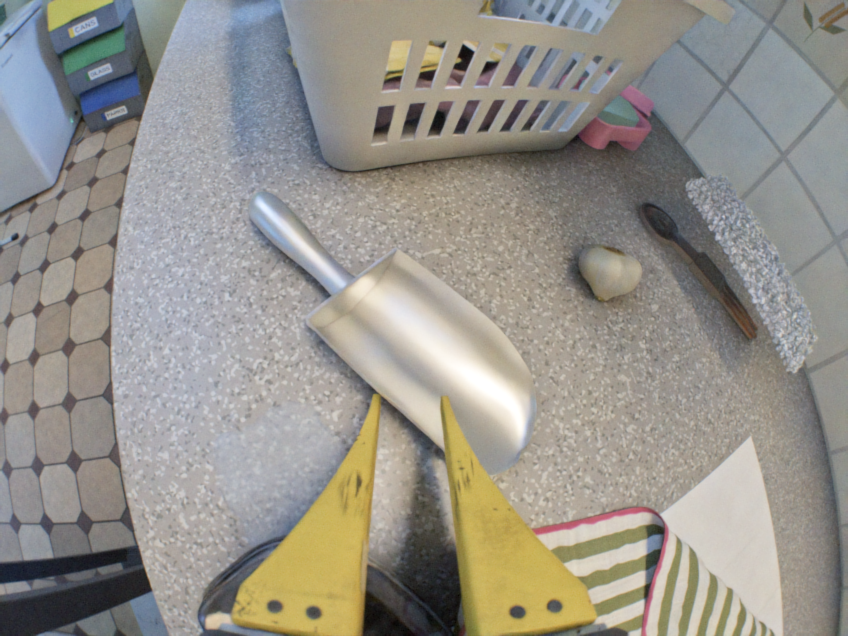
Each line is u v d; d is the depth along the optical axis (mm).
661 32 189
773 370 280
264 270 238
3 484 681
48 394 880
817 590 175
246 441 193
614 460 221
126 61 1156
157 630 517
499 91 234
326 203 267
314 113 223
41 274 1039
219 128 287
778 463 237
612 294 253
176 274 226
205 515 170
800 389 279
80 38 908
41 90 935
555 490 208
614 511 204
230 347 213
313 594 85
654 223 313
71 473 803
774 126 269
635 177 348
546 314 258
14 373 862
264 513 178
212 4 406
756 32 234
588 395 238
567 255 284
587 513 204
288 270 241
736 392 260
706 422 243
